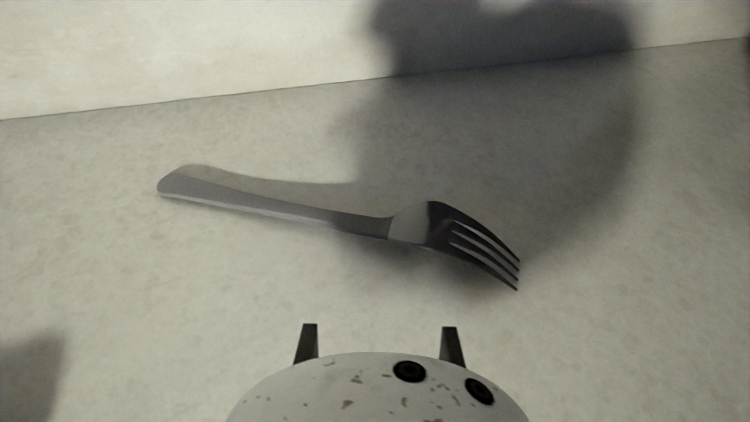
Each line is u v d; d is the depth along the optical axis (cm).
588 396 17.6
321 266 20.9
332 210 21.7
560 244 22.3
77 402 16.7
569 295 20.4
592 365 18.4
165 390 17.1
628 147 27.1
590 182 25.1
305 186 24.0
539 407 17.2
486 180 24.9
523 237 22.4
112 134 26.0
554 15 30.3
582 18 31.0
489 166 25.6
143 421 16.4
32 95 25.8
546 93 30.3
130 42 24.8
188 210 22.7
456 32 29.4
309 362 9.8
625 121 28.7
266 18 25.6
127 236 21.5
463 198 23.9
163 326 18.7
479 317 19.6
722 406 17.6
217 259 20.9
